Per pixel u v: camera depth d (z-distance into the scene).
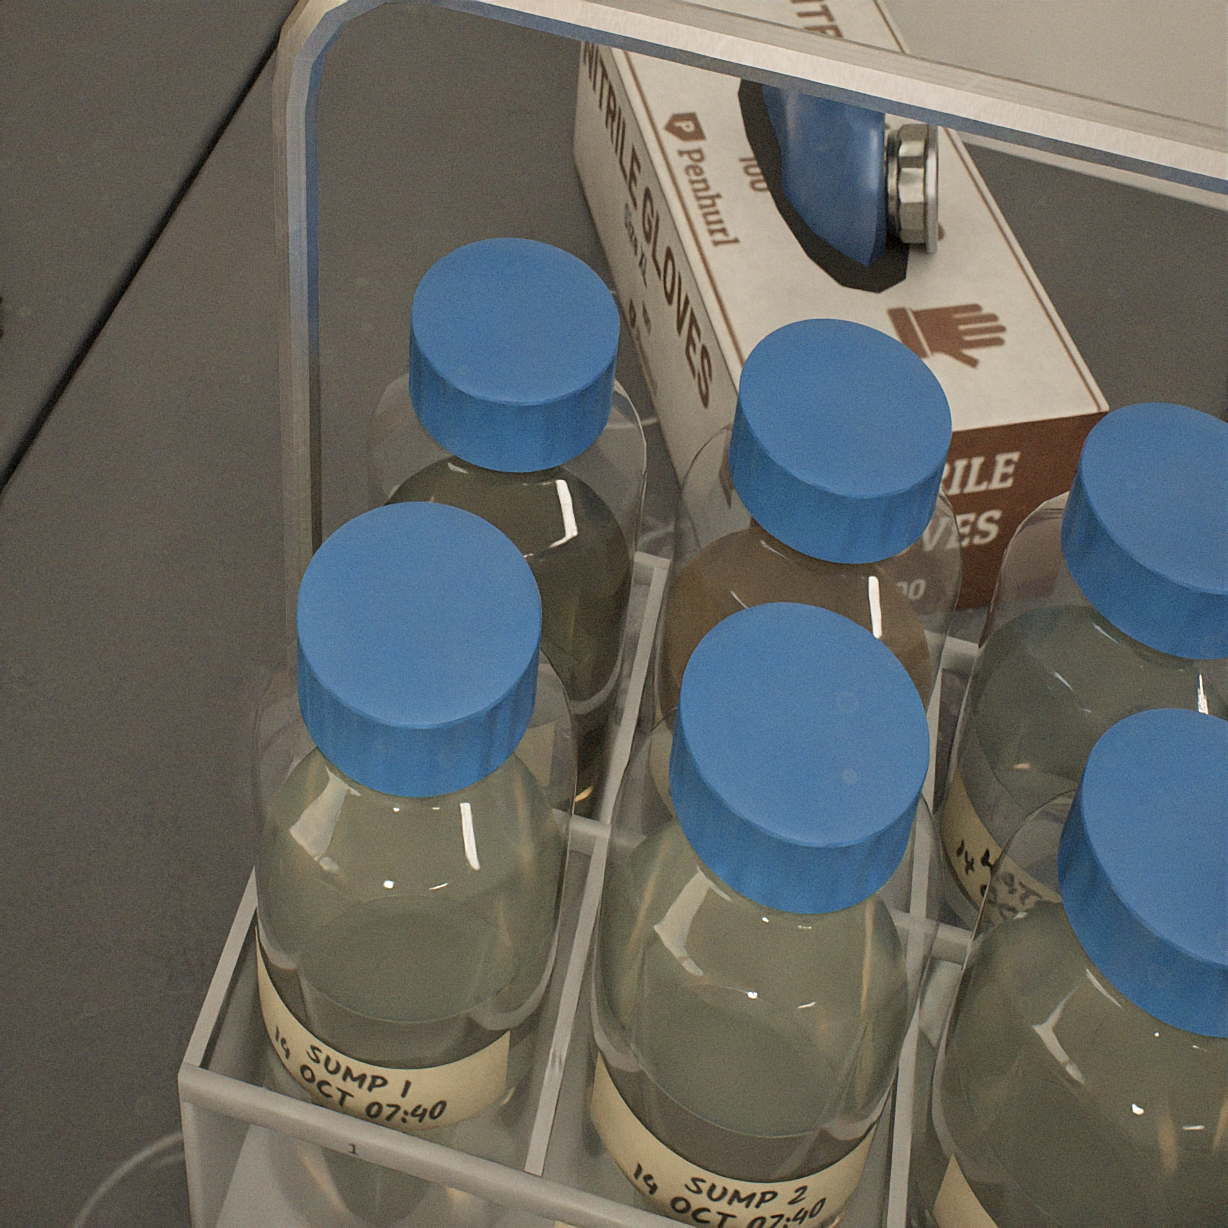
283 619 0.593
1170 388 0.711
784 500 0.414
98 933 0.511
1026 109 0.322
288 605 0.440
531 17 0.335
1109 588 0.410
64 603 0.589
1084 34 0.772
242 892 0.524
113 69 0.789
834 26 0.720
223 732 0.561
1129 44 0.769
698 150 0.656
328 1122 0.405
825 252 0.622
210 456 0.639
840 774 0.353
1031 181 0.796
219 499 0.626
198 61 0.799
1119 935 0.344
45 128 0.757
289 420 0.406
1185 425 0.430
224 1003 0.425
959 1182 0.395
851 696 0.366
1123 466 0.419
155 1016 0.496
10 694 0.563
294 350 0.394
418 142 0.774
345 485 0.636
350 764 0.365
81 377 0.660
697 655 0.370
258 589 0.600
